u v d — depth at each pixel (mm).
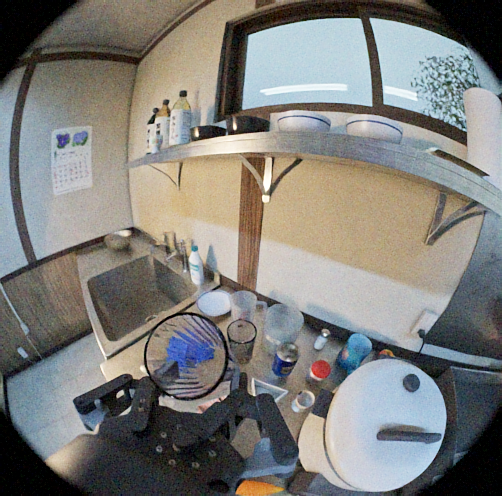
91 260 883
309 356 478
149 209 1097
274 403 81
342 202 425
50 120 427
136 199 1215
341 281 492
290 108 427
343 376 392
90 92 591
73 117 588
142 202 1148
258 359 470
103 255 963
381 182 345
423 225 302
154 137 434
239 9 274
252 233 631
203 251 846
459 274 244
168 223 978
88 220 1012
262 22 328
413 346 368
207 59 470
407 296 368
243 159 396
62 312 857
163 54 584
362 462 68
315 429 181
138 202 1200
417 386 136
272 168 511
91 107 674
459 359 225
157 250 1106
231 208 657
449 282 271
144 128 885
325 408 192
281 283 630
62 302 862
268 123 348
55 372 561
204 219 769
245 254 683
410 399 125
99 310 671
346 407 163
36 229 605
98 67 502
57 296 818
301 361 461
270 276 650
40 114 321
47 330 689
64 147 637
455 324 252
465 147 150
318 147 198
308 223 503
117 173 1122
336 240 467
